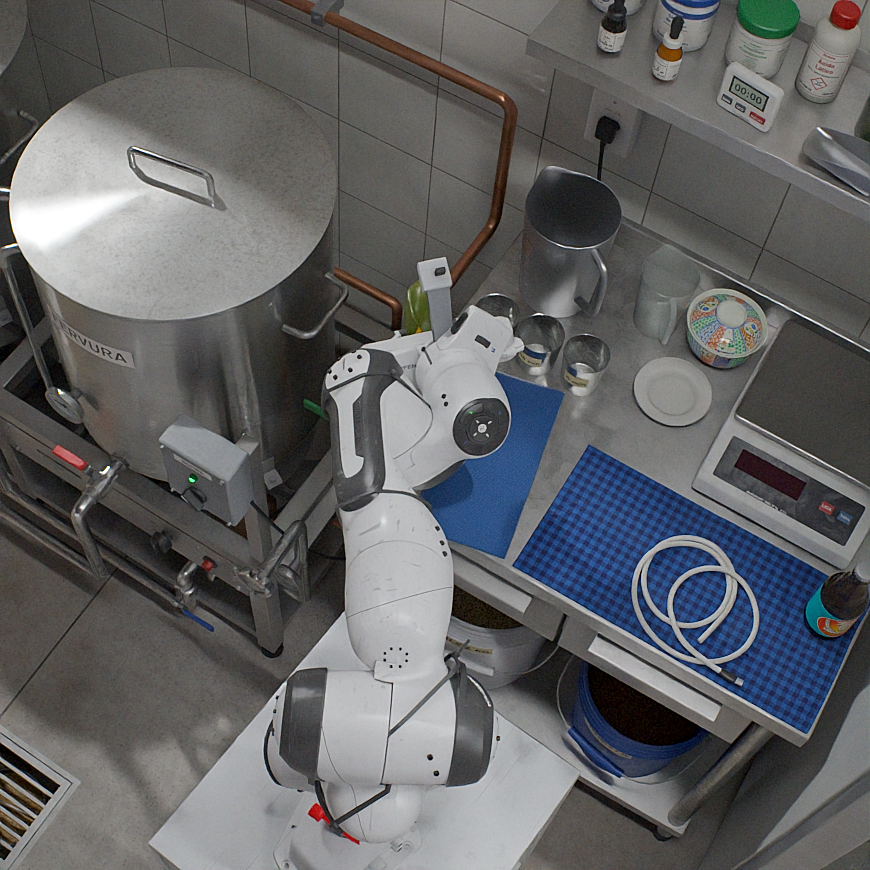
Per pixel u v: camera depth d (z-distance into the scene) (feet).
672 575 6.171
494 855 6.080
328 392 4.860
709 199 6.643
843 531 6.127
